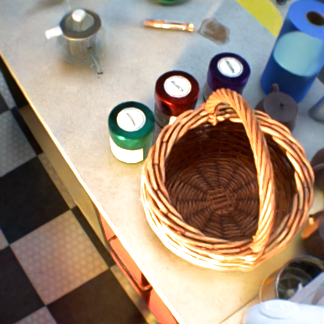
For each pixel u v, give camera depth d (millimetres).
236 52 962
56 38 961
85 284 1610
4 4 1011
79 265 1642
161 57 945
